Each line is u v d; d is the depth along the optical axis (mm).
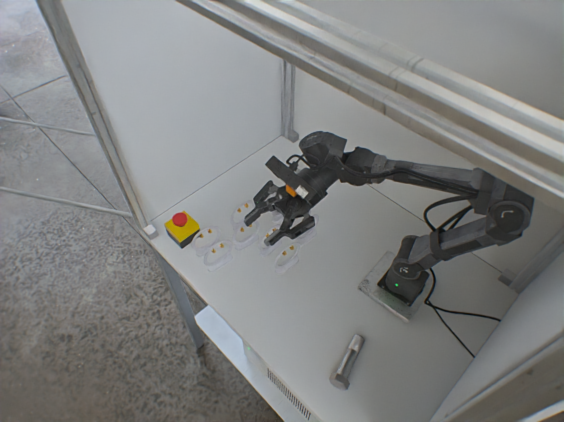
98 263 2120
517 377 309
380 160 760
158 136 1008
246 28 312
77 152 2647
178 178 1149
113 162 917
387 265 1054
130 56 833
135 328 1898
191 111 1039
